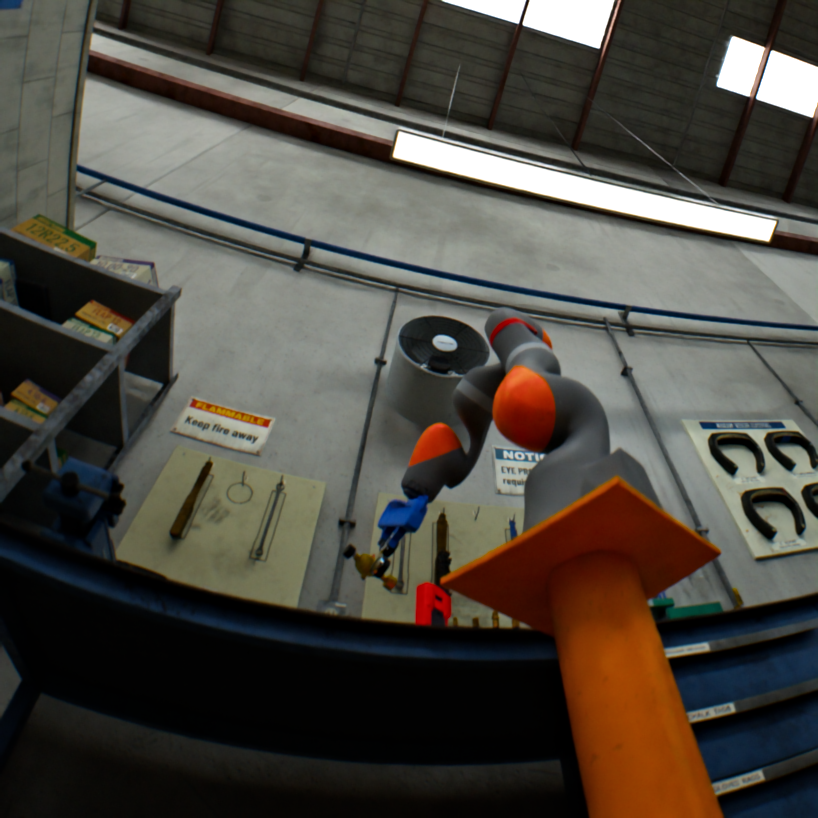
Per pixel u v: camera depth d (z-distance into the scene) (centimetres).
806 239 618.5
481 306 303.0
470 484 169.3
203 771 51.4
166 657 56.2
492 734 75.4
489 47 782.9
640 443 218.7
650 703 38.3
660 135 888.5
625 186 280.1
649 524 61.0
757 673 67.4
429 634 64.9
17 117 152.3
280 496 131.8
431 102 773.2
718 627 77.7
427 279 313.3
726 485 198.0
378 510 141.2
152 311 138.1
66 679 52.3
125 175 284.6
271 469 143.6
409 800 60.9
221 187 326.0
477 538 142.6
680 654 68.6
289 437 160.5
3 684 45.0
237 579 99.0
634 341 313.3
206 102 452.8
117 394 117.0
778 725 56.3
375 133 579.0
